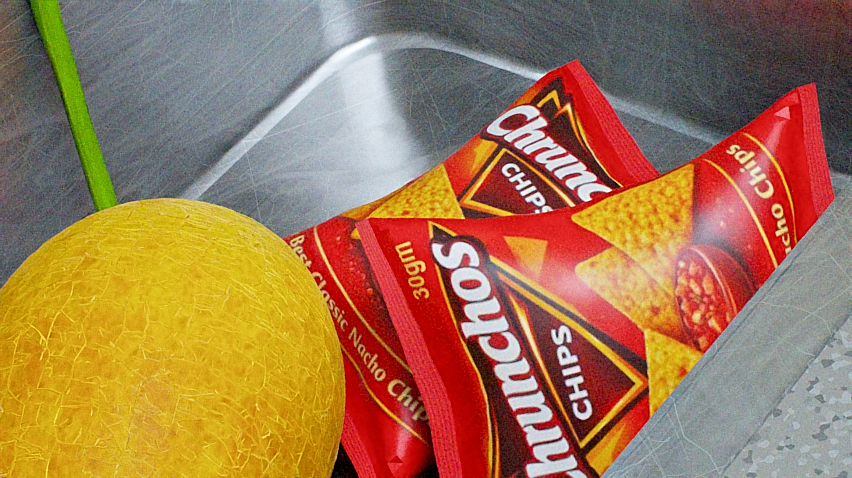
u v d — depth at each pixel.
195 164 0.991
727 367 0.610
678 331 0.776
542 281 0.777
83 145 0.907
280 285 0.777
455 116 0.996
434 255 0.783
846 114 0.901
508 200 0.853
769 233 0.782
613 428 0.781
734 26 0.911
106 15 0.926
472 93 1.004
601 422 0.780
